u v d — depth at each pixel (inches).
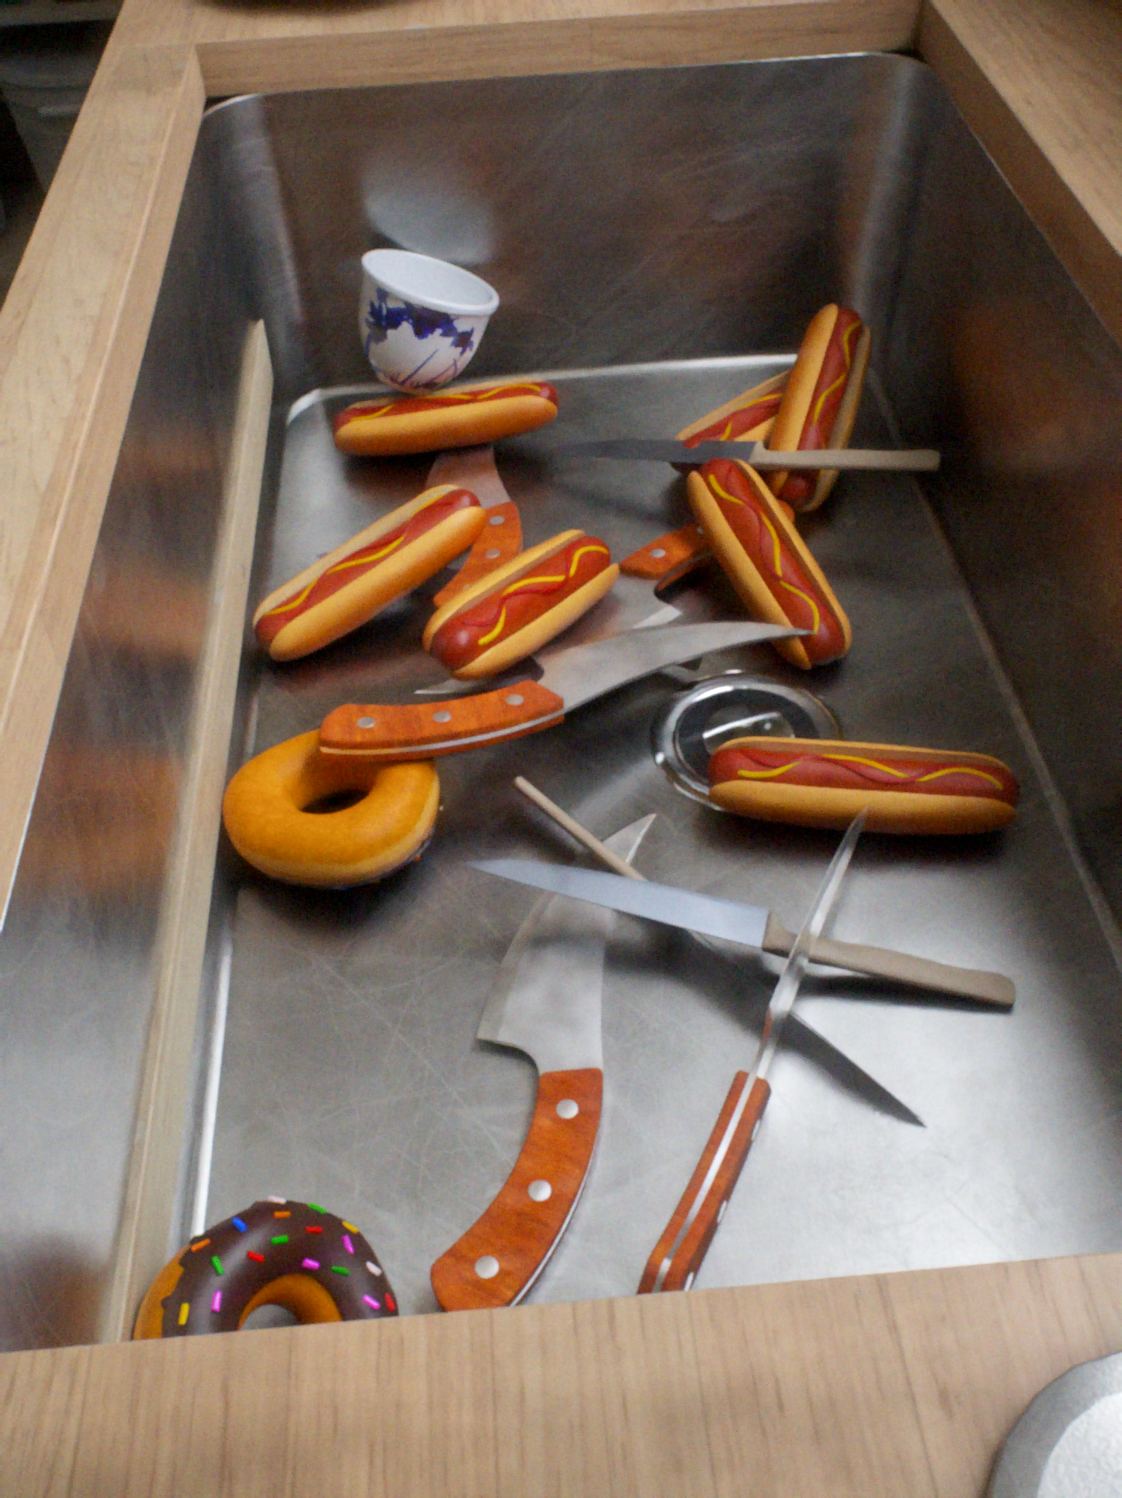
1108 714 24.86
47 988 17.26
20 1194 15.81
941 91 31.77
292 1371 11.32
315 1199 21.94
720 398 37.26
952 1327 11.38
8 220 97.32
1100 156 26.14
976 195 29.95
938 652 30.11
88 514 20.78
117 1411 11.16
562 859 26.51
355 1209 21.80
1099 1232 21.12
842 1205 21.56
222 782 26.52
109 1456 10.93
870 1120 22.54
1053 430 26.62
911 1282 11.64
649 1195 21.79
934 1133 22.34
